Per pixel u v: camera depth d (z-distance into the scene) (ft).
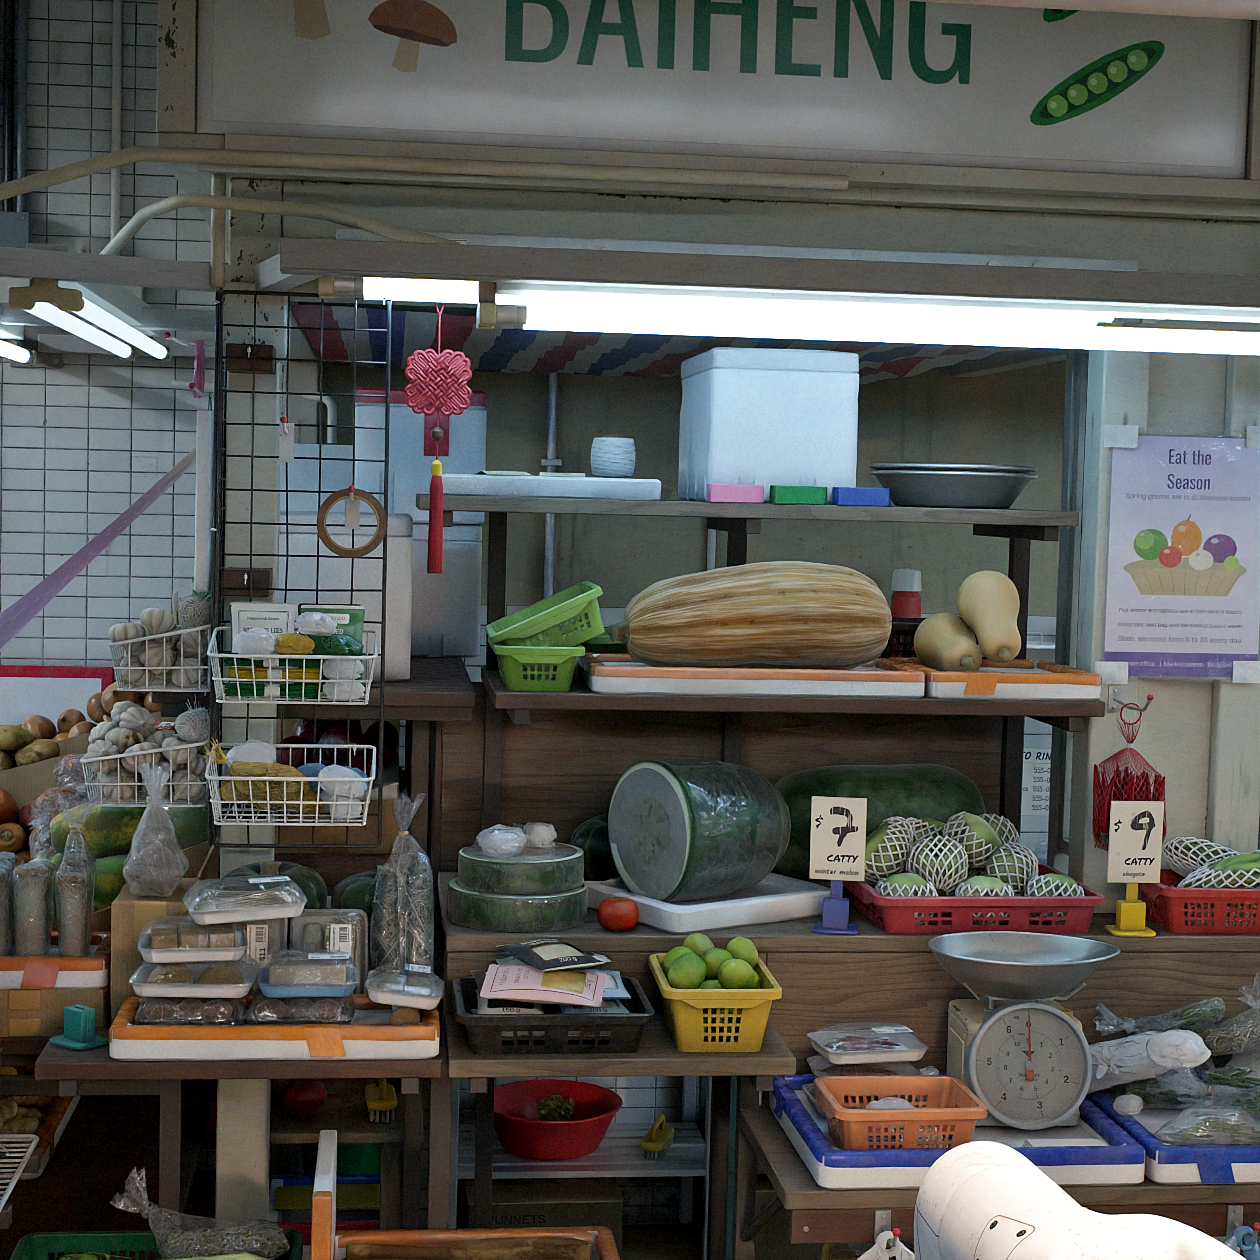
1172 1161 9.254
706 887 10.585
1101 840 10.791
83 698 16.009
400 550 11.411
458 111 10.175
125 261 10.110
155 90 15.859
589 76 10.237
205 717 10.489
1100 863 11.097
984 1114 9.257
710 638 10.602
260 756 10.008
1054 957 10.189
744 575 10.754
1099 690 10.722
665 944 10.250
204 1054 9.215
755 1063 9.497
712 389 11.075
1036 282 9.527
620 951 10.229
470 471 13.109
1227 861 10.703
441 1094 9.887
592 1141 15.693
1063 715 10.681
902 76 10.416
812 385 11.106
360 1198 14.643
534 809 11.855
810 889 10.996
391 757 13.099
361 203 10.426
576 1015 9.427
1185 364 11.067
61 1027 9.721
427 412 10.384
